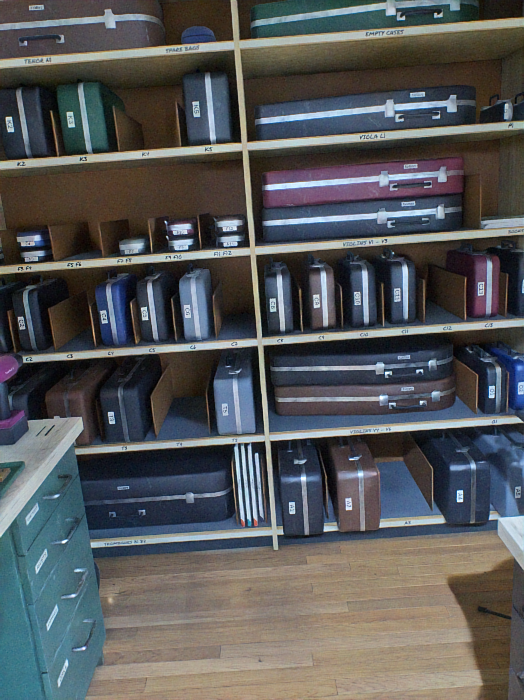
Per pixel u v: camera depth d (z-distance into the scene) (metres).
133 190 2.588
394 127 2.045
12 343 2.310
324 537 2.452
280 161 2.561
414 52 2.235
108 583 2.295
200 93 2.011
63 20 1.976
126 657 1.906
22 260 2.165
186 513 2.473
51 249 2.227
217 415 2.280
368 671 1.776
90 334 2.515
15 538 1.313
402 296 2.205
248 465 2.589
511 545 1.172
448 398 2.406
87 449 2.311
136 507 2.466
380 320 2.281
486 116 2.188
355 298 2.196
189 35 1.980
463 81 2.485
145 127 2.522
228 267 2.676
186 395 2.831
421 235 2.110
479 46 2.219
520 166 2.367
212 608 2.106
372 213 2.151
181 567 2.361
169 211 2.612
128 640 1.981
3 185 2.579
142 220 2.621
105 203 2.601
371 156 2.559
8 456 1.453
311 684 1.744
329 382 2.413
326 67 2.378
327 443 2.563
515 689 1.284
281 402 2.465
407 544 2.398
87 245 2.591
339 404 2.420
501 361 2.414
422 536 2.445
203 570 2.330
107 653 1.930
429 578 2.179
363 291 2.188
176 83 2.463
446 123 2.043
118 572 2.360
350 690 1.713
